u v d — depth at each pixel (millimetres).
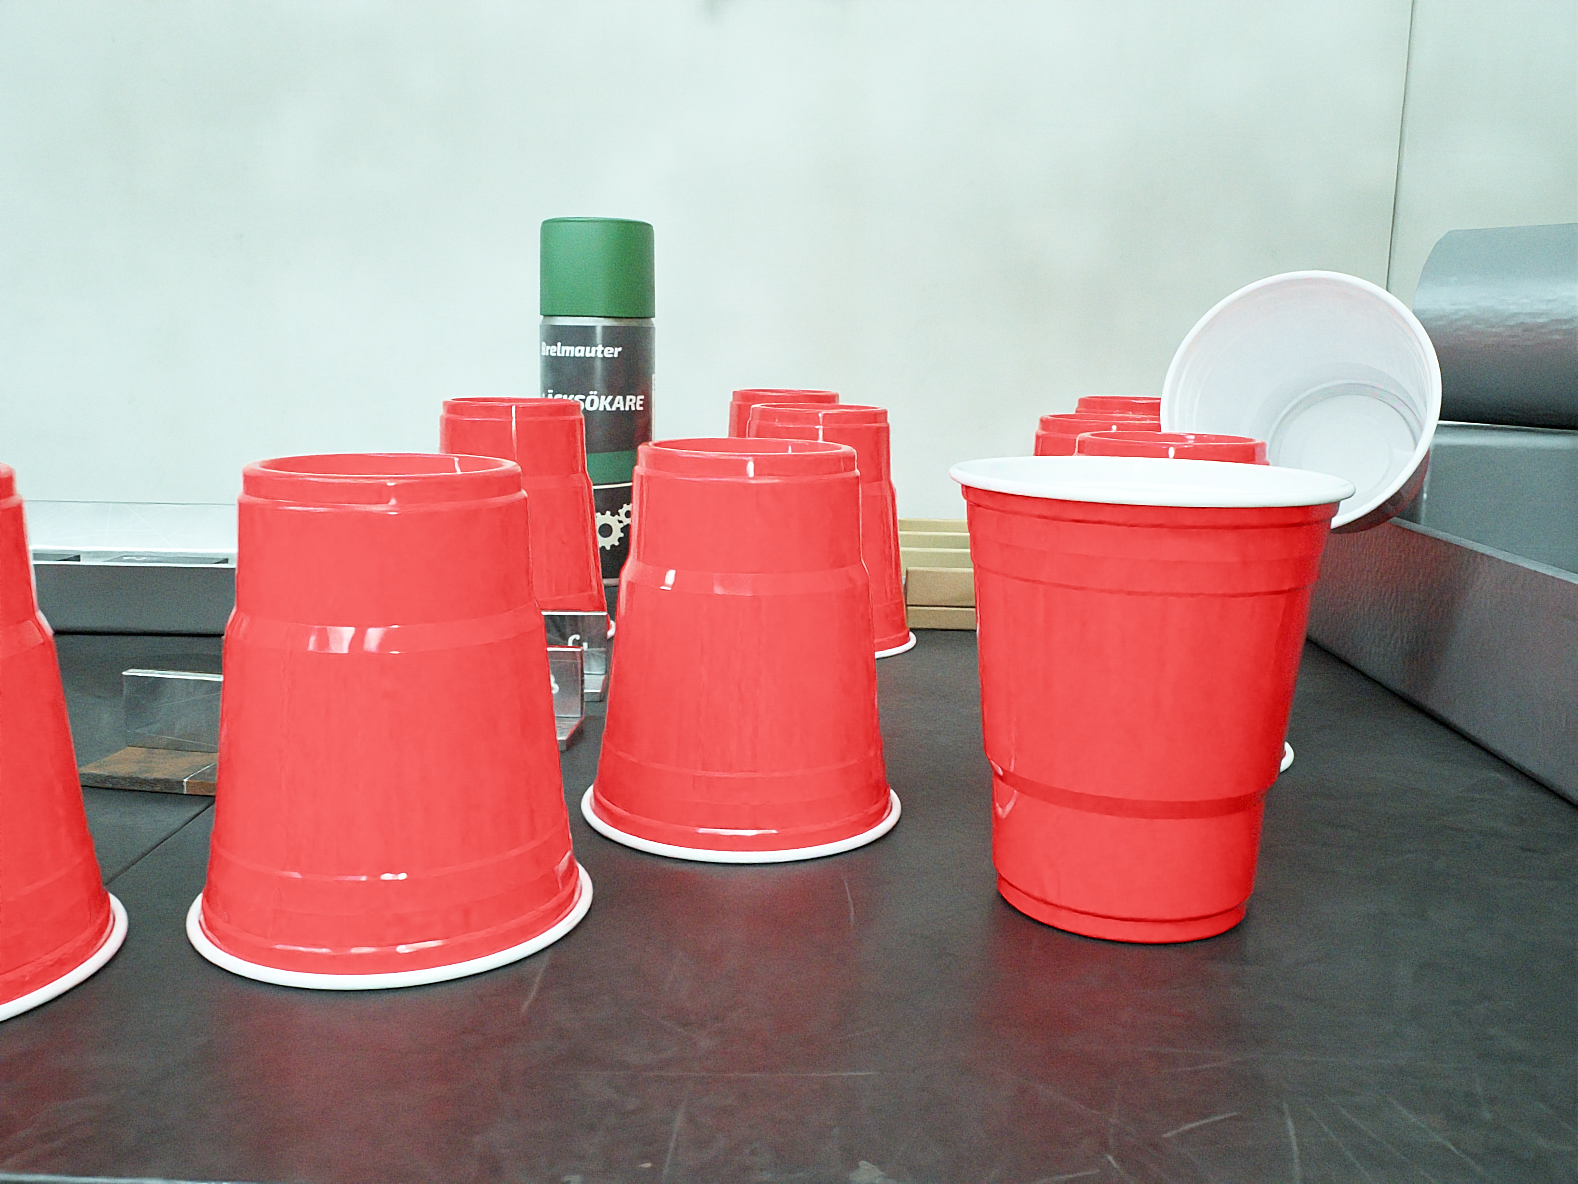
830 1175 238
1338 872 380
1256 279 886
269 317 908
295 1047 276
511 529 320
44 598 628
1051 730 325
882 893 359
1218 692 314
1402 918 350
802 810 383
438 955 306
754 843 379
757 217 888
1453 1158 246
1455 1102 265
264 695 304
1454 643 516
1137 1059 278
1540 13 854
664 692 383
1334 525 487
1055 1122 255
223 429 921
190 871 364
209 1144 243
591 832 399
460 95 881
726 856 376
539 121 882
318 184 893
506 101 881
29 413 923
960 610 683
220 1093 259
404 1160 240
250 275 903
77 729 490
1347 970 320
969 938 333
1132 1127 254
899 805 419
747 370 904
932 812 422
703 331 901
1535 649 458
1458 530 590
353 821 301
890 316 896
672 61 874
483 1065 271
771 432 618
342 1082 264
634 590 391
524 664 322
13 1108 253
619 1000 299
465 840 310
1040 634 322
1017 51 867
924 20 865
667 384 907
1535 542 590
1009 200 882
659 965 316
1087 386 900
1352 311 515
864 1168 240
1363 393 590
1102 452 464
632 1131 250
